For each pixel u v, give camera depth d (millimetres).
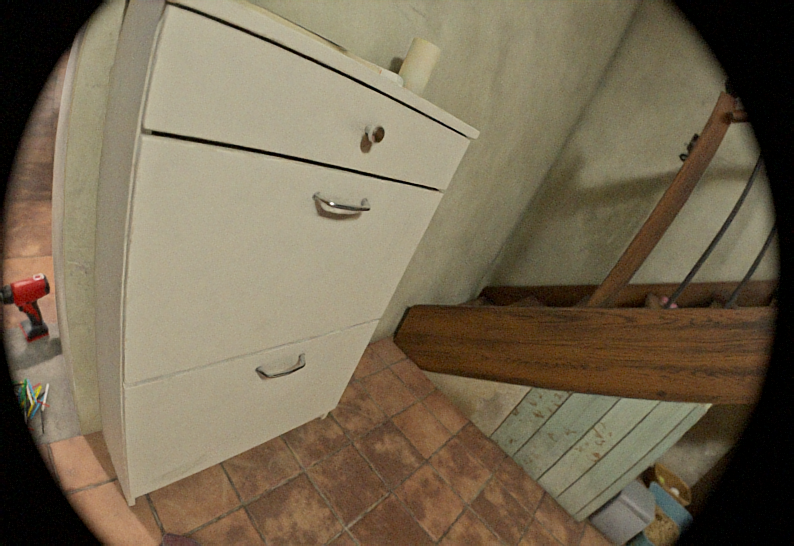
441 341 1514
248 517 791
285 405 869
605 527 1160
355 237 665
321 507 893
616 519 1135
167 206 385
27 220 1243
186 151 365
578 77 1502
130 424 531
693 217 1508
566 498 1206
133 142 341
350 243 666
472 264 1948
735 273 1400
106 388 613
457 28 843
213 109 359
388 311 1546
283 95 405
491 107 1164
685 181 944
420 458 1175
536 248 2027
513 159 1524
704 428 1501
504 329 1325
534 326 1250
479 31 902
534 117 1429
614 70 1662
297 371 811
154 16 295
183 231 418
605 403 1110
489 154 1347
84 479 668
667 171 1563
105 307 519
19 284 783
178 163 366
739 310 842
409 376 1530
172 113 332
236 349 616
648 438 1024
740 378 839
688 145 943
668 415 985
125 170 369
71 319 595
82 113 437
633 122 1639
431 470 1150
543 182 1970
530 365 1269
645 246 1035
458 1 789
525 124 1409
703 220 1480
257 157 431
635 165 1656
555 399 1223
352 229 645
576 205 1865
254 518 796
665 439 987
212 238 453
